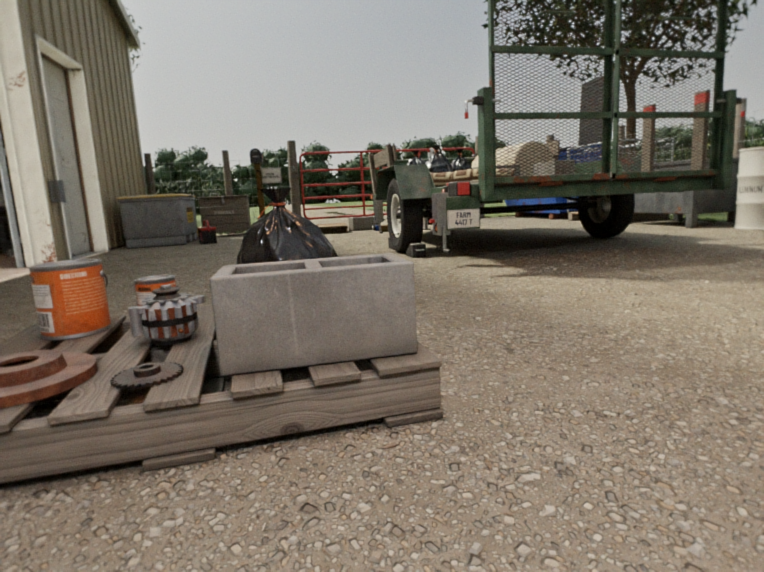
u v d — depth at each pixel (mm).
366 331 944
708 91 2967
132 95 7048
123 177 6379
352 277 920
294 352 920
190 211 6322
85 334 1243
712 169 2860
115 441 797
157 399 806
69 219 5007
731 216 5204
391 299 944
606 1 2573
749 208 4323
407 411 943
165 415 814
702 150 3028
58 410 779
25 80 3972
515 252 3486
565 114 2599
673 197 4889
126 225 5700
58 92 4961
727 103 2783
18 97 3981
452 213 2621
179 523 668
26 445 759
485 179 2522
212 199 6964
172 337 1117
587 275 2426
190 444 834
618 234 4121
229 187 7593
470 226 2656
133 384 861
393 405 932
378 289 935
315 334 923
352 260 1074
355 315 933
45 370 881
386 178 4085
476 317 1703
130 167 6746
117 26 6626
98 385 885
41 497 744
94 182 5400
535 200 7456
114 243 5858
